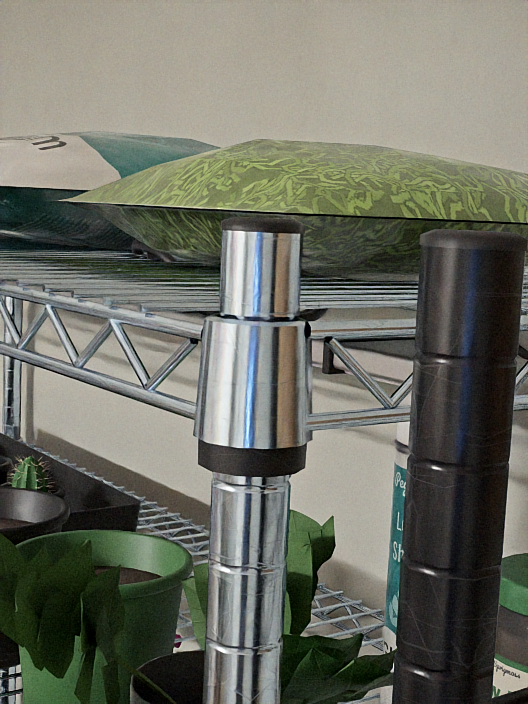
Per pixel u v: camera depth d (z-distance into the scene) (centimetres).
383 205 46.5
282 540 34.5
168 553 75.0
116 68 132.7
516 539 84.4
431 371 26.4
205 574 61.2
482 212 49.4
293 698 48.4
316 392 103.7
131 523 102.4
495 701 31.3
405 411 36.2
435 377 26.3
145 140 78.2
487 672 27.4
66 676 67.5
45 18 148.2
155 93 125.5
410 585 27.2
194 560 122.5
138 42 128.2
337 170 48.8
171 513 122.6
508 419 26.5
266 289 32.9
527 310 80.1
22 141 73.4
